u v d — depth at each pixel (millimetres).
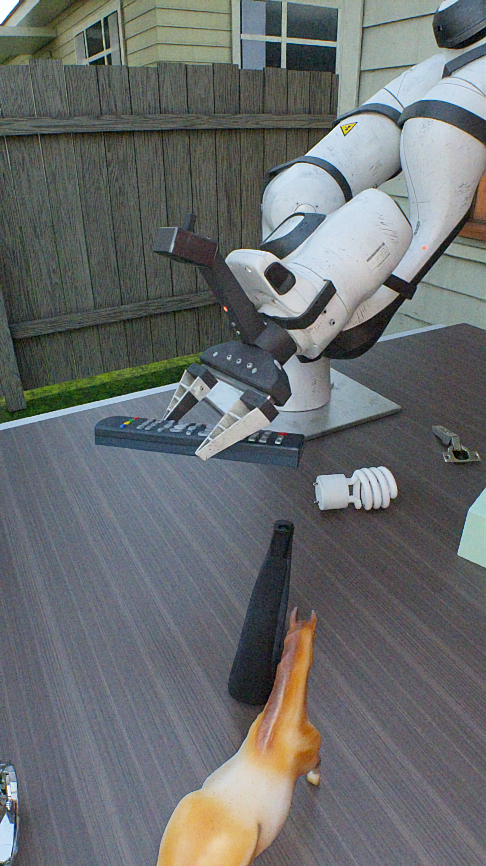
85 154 2590
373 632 541
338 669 504
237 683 411
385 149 754
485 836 372
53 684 492
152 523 699
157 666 510
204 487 768
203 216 3029
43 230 2643
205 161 2900
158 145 2743
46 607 575
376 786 408
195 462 825
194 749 438
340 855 366
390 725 453
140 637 540
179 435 509
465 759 424
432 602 573
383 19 1894
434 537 665
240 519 704
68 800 401
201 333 3341
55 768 423
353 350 644
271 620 399
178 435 509
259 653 397
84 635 542
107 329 3028
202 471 803
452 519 695
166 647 529
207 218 3045
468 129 565
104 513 718
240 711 468
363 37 2009
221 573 618
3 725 456
